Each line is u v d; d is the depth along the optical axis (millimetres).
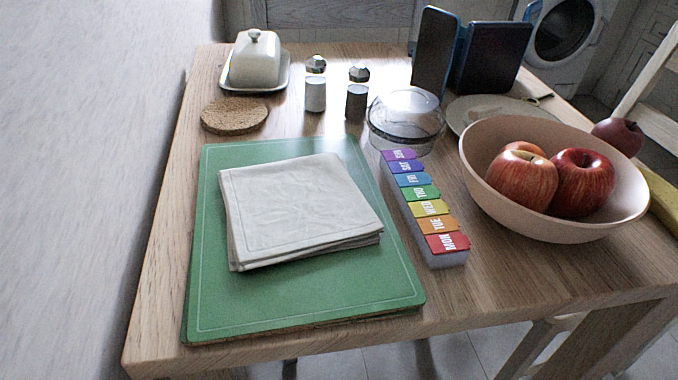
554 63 2148
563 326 737
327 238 401
